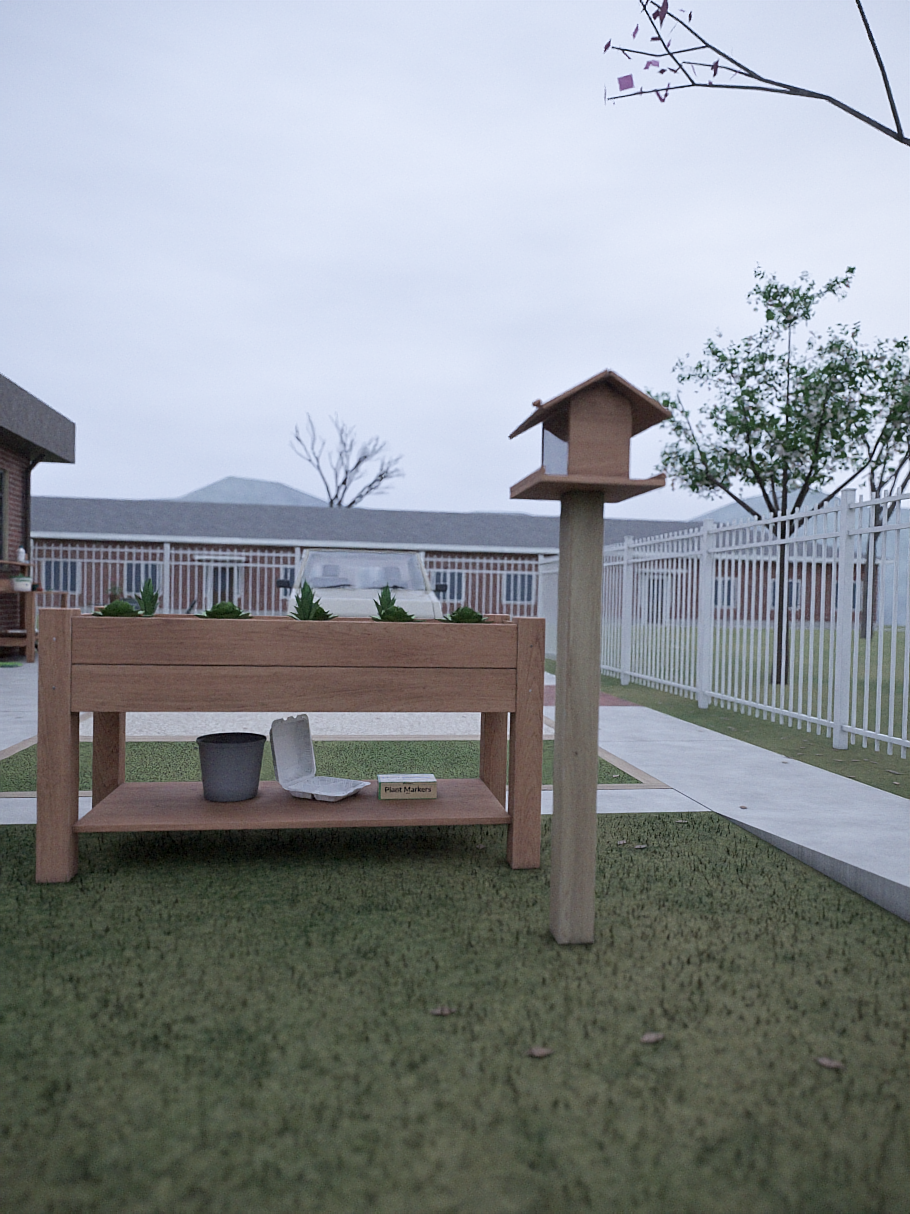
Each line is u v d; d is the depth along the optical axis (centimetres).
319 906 218.8
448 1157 121.1
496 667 250.3
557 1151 122.9
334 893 228.3
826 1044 154.9
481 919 212.3
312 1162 119.4
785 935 206.3
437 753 441.9
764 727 567.4
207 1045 149.9
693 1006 168.5
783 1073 144.9
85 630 231.8
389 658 245.2
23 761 397.9
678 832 298.3
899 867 238.6
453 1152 122.2
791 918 217.7
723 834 297.0
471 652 249.0
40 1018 158.1
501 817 254.5
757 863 262.6
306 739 293.2
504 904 223.3
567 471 186.5
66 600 1073.7
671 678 735.7
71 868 235.1
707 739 509.7
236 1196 112.2
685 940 201.8
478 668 250.5
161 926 203.3
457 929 205.5
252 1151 121.4
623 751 461.3
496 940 197.1
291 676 240.9
